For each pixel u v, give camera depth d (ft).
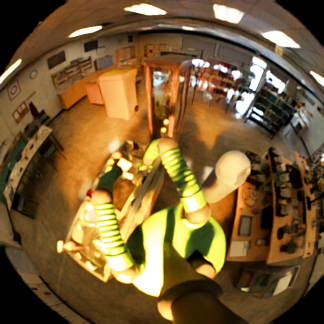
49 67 5.465
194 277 0.214
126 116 9.698
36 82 4.852
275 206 3.523
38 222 3.940
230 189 4.667
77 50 7.780
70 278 2.582
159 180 5.266
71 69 9.101
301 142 12.229
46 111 8.576
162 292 0.180
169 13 4.480
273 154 4.870
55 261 2.874
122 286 3.344
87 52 9.630
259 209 4.311
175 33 14.939
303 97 10.931
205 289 0.168
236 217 4.476
